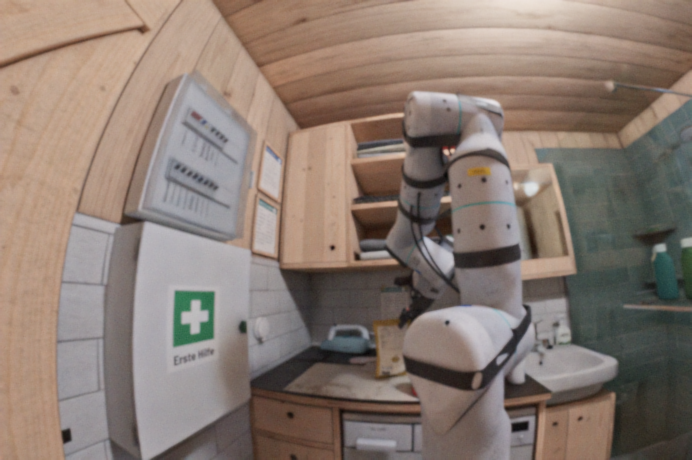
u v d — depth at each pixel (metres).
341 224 0.974
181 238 0.395
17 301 0.132
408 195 0.513
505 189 0.301
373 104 1.141
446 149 0.986
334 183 1.026
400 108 1.170
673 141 0.723
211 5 0.544
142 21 0.253
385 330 0.798
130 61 0.266
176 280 0.375
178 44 0.458
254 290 0.806
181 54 0.475
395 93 1.062
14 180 0.132
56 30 0.133
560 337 0.926
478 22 0.658
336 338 1.136
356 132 1.162
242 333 0.546
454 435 0.207
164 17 0.309
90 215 0.293
